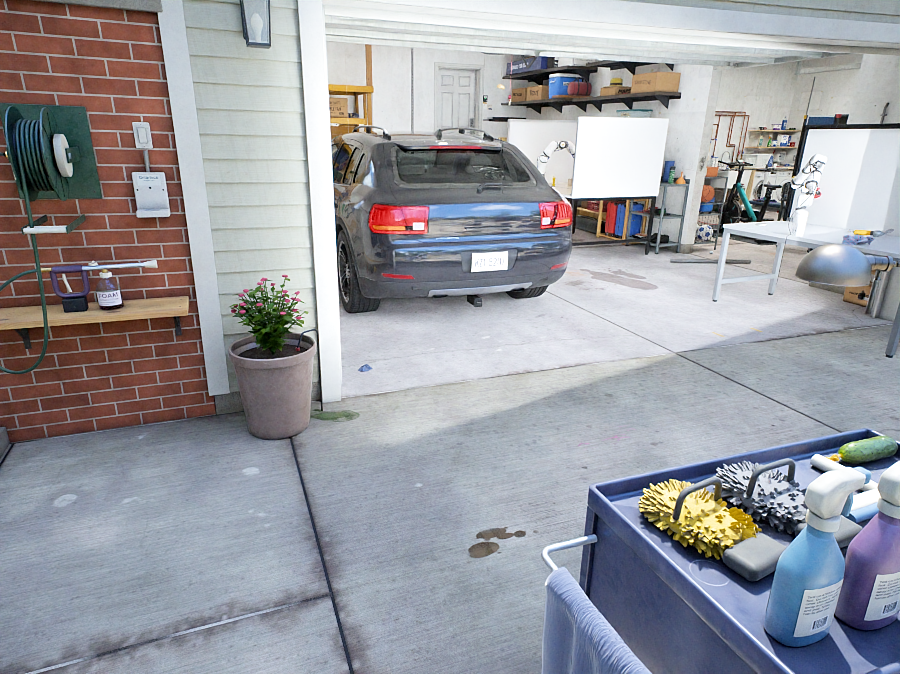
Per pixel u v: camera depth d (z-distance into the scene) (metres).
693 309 5.609
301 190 3.166
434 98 11.113
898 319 4.374
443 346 4.528
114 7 2.642
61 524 2.455
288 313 2.996
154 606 2.045
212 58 2.844
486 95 11.440
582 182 7.407
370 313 5.313
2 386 2.973
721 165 12.517
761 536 1.006
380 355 4.324
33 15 2.580
